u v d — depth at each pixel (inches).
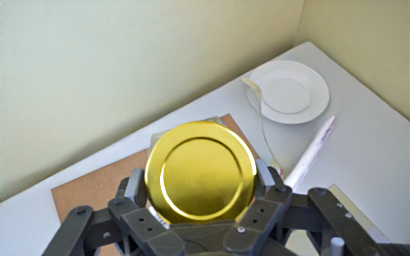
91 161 17.53
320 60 21.18
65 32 13.86
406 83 18.15
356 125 18.51
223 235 6.14
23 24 12.70
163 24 16.42
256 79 19.69
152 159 8.11
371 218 15.70
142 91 18.74
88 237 7.06
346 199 16.20
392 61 18.24
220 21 18.48
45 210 16.13
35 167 18.06
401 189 16.46
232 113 19.06
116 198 7.37
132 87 18.10
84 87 16.30
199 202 8.18
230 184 8.22
